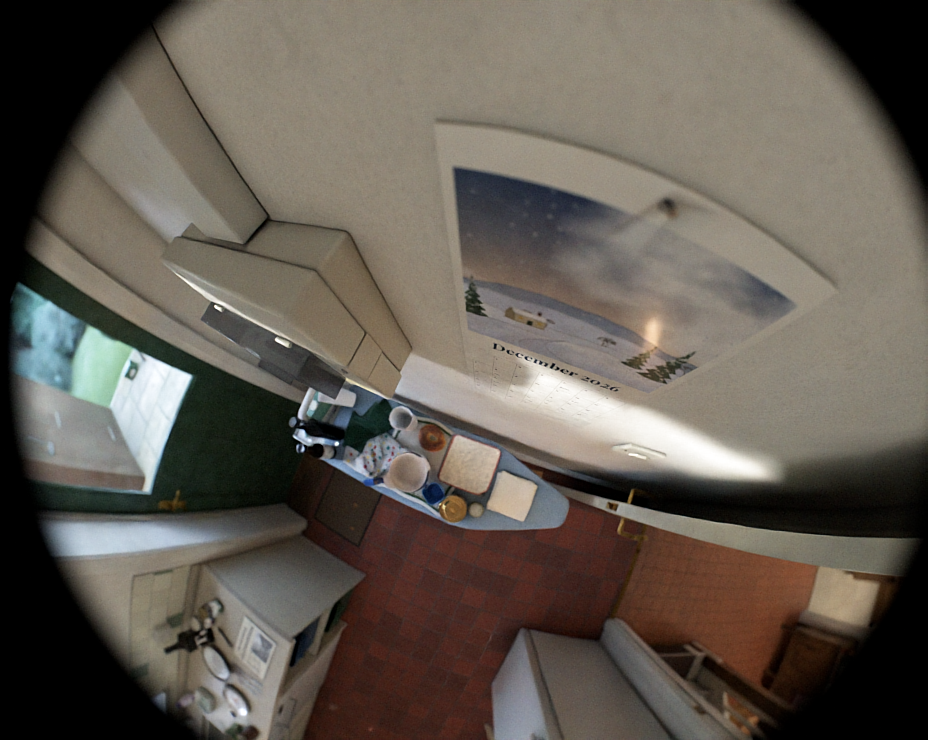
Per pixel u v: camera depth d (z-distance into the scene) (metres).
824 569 1.077
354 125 0.100
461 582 1.431
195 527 0.734
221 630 0.541
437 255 0.183
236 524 0.988
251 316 0.220
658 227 0.097
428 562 1.481
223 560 0.784
